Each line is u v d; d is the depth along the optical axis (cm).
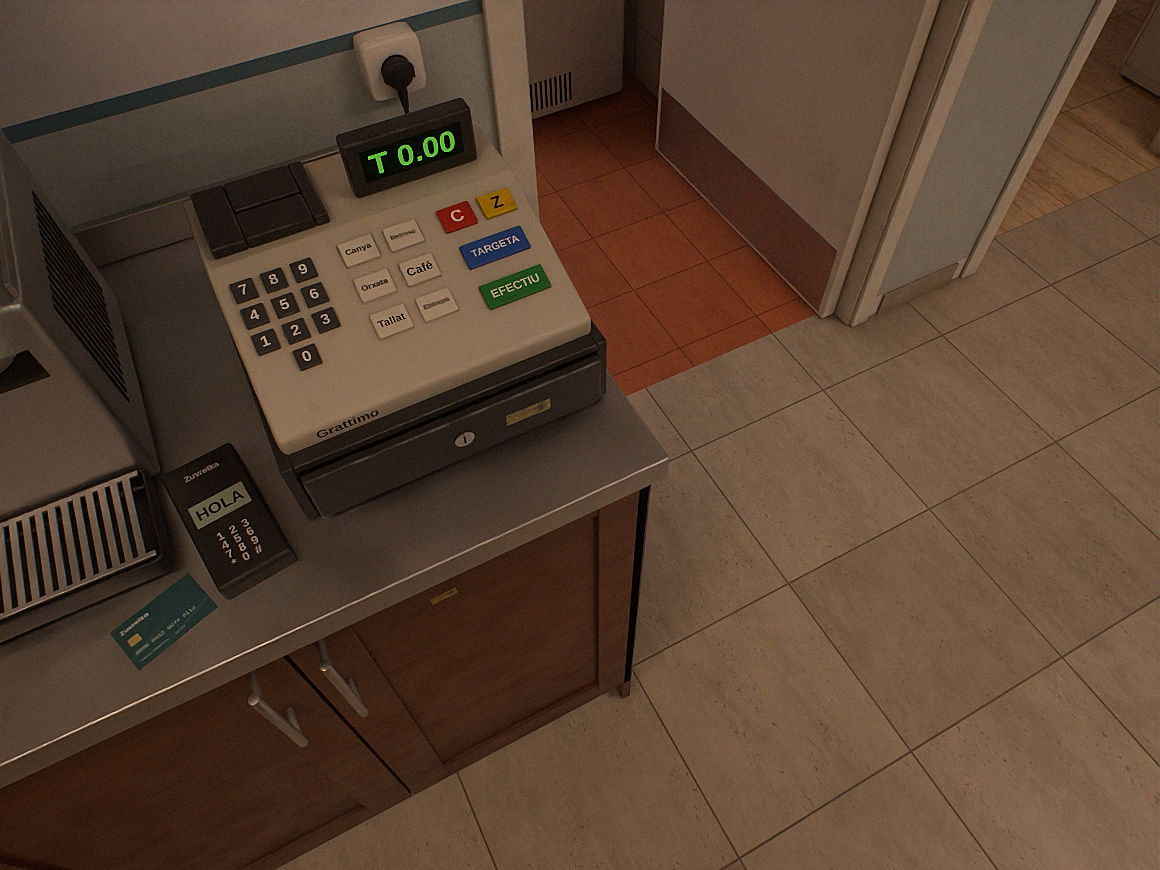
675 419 203.2
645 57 280.3
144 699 72.8
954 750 156.0
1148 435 197.5
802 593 175.4
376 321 79.2
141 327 99.4
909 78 164.5
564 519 85.6
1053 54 173.3
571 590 110.8
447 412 87.8
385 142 81.3
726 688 163.8
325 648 85.2
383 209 83.8
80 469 79.5
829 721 159.6
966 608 172.7
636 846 147.5
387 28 101.3
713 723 159.9
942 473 192.4
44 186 96.7
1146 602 172.6
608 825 149.6
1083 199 248.6
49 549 80.0
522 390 81.9
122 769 88.1
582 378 84.7
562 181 258.8
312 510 81.6
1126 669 164.4
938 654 167.0
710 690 163.7
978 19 151.9
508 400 81.4
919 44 158.4
